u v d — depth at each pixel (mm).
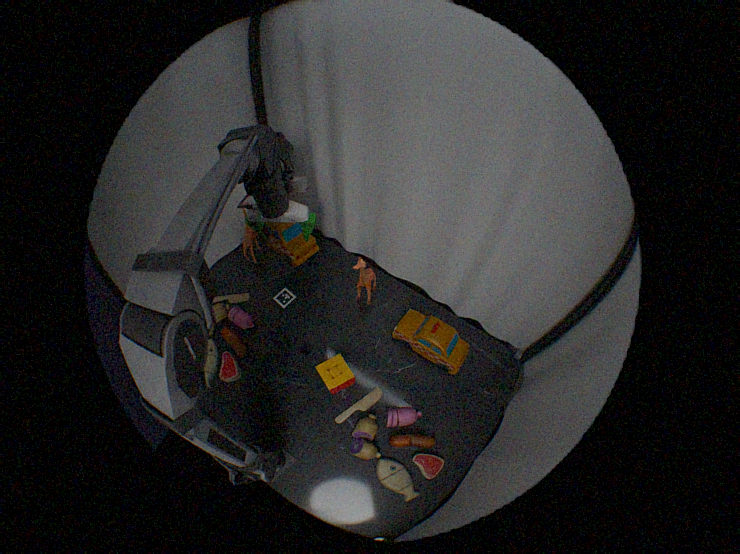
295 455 379
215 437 176
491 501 169
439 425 424
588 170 199
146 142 308
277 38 329
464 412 437
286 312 591
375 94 350
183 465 726
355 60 315
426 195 444
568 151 213
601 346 208
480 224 404
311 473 355
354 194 556
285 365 508
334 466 369
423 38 224
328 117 451
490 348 529
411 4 168
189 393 138
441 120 323
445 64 246
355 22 246
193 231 179
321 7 231
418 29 213
